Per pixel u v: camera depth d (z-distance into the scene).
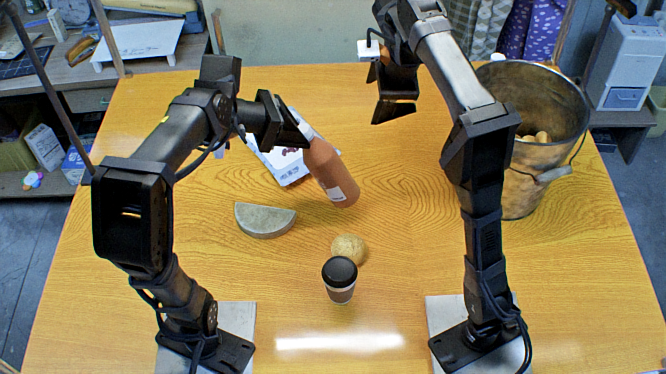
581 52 2.352
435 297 0.991
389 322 0.975
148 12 1.725
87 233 1.122
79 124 2.273
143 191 0.587
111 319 0.986
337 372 0.915
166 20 1.763
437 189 1.178
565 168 0.963
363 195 1.172
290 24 1.514
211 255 1.081
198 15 1.777
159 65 1.677
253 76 1.456
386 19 0.841
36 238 2.211
